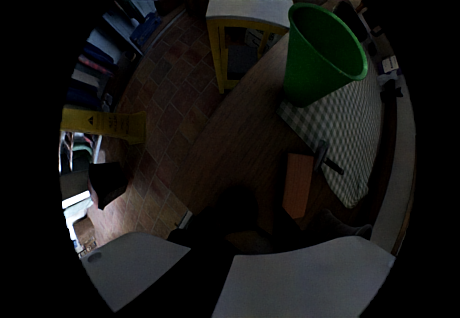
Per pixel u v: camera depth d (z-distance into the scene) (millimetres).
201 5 618
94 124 334
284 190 144
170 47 861
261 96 147
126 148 920
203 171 150
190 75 928
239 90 144
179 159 997
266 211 163
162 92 915
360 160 179
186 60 905
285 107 149
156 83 896
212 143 148
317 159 141
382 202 131
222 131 148
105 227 952
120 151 911
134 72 834
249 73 143
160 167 985
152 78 882
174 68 900
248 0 237
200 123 985
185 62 906
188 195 152
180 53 886
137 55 757
